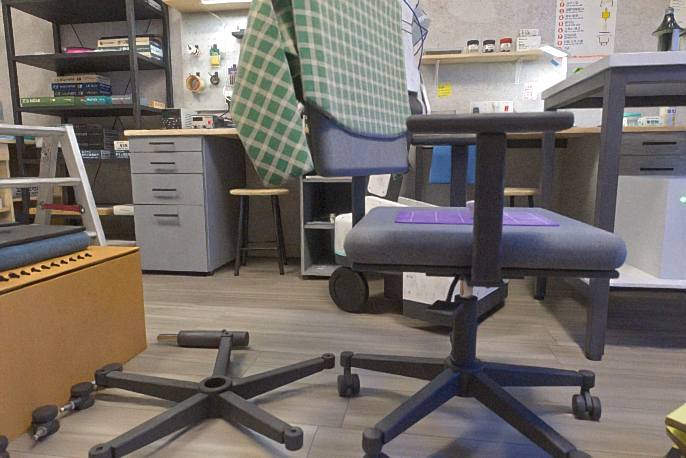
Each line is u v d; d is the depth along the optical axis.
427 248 0.764
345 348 1.460
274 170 0.851
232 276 2.400
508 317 1.743
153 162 2.297
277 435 0.893
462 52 2.424
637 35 2.406
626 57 1.221
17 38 2.999
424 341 1.514
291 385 1.218
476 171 0.705
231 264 2.686
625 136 1.987
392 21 1.176
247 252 2.909
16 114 2.624
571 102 1.650
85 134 2.819
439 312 0.760
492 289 1.700
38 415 0.987
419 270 0.786
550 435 0.809
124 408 1.108
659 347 1.454
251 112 0.842
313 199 2.478
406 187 2.719
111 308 1.290
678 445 0.861
